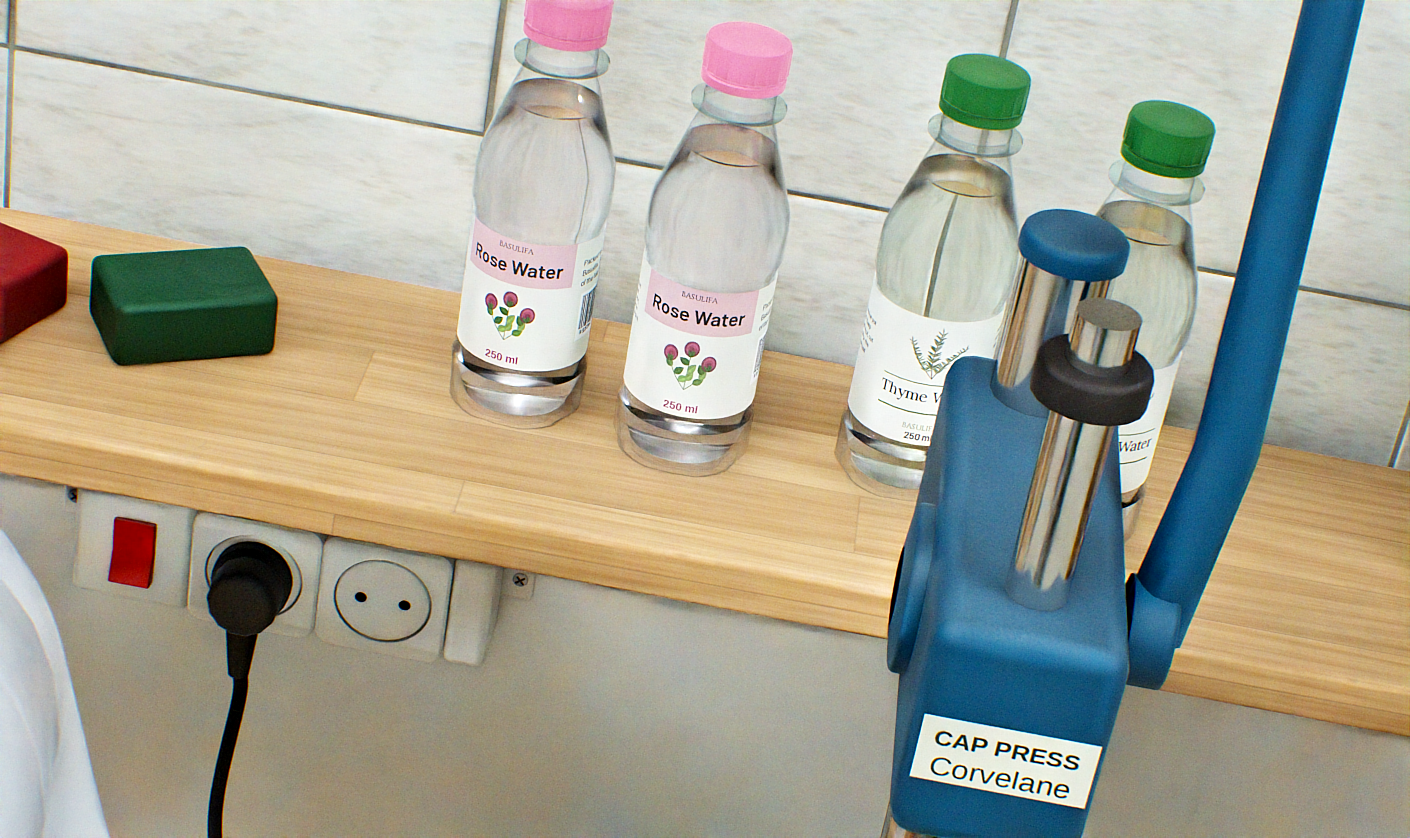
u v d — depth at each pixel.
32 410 1.054
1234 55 1.122
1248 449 0.816
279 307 1.150
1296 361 1.188
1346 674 1.042
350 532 1.050
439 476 1.060
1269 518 1.131
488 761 1.286
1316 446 1.207
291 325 1.139
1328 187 1.146
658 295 1.053
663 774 1.280
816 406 1.151
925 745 0.783
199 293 1.093
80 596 1.262
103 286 1.093
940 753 0.784
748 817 1.288
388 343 1.139
